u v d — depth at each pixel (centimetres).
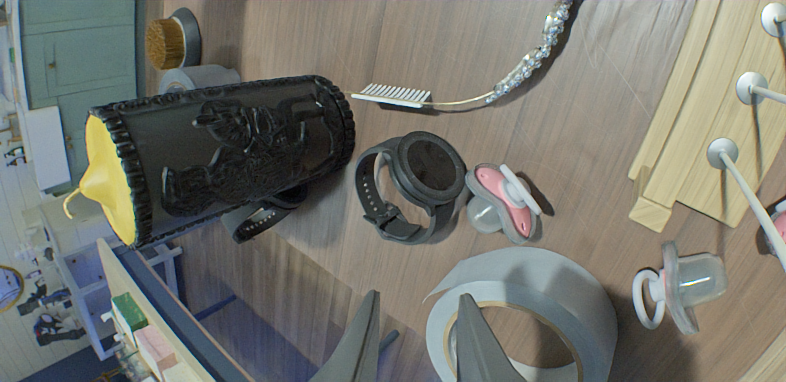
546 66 19.5
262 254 217.9
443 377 24.0
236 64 34.4
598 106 18.6
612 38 17.2
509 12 19.8
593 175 19.7
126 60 230.0
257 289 234.5
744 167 14.3
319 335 208.6
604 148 19.0
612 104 18.1
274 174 23.1
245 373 133.5
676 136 11.9
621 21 16.7
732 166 12.4
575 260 21.5
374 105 26.6
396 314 31.4
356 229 31.1
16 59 165.4
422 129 25.0
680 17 15.1
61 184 221.1
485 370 6.9
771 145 13.3
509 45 20.3
